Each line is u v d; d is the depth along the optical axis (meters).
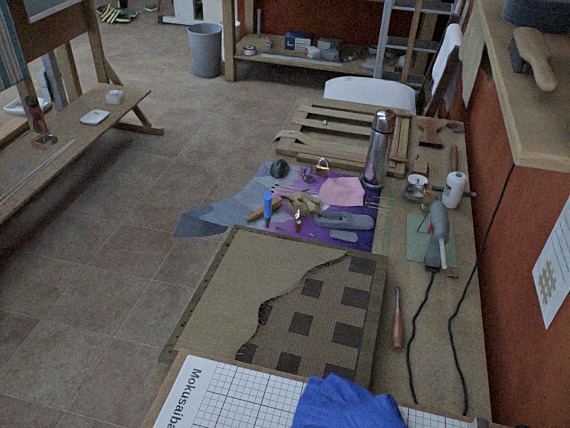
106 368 1.670
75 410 1.546
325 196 1.425
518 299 0.980
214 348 0.932
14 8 2.099
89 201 2.406
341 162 1.548
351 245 1.263
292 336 0.963
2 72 1.971
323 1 3.686
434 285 1.163
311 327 0.983
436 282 1.171
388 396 0.646
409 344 1.018
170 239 2.207
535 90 0.628
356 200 1.404
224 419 0.639
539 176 0.992
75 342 1.748
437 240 1.143
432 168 1.578
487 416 0.902
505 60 0.711
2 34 1.938
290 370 0.903
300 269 1.107
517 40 0.693
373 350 0.944
